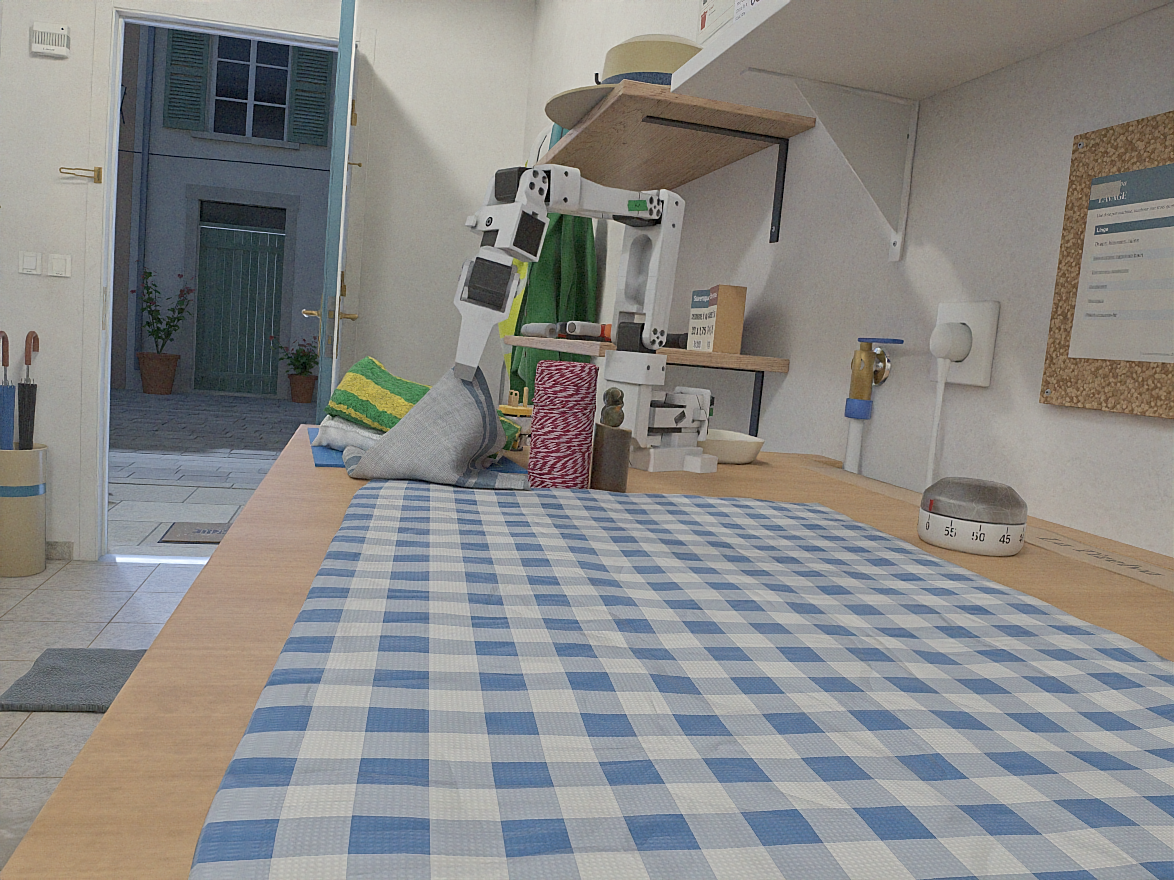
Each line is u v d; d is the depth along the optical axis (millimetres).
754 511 622
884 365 974
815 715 270
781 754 242
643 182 1672
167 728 232
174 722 236
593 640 325
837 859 187
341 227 2565
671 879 176
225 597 345
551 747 235
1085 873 188
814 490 789
